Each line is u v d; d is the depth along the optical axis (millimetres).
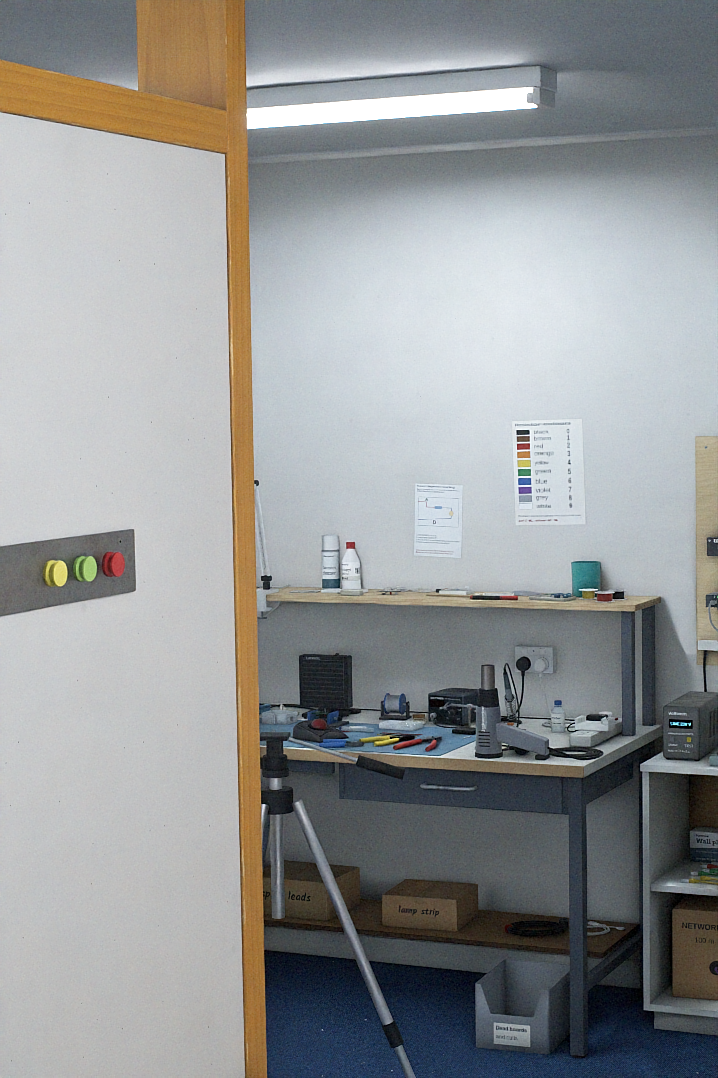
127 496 2049
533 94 4636
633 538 5970
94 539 1991
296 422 6378
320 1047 5559
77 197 1961
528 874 6173
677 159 5840
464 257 6119
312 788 6443
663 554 5937
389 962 6365
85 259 1975
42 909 1924
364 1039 5621
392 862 6350
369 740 5726
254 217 6388
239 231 2240
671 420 5901
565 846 6119
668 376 5895
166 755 2124
